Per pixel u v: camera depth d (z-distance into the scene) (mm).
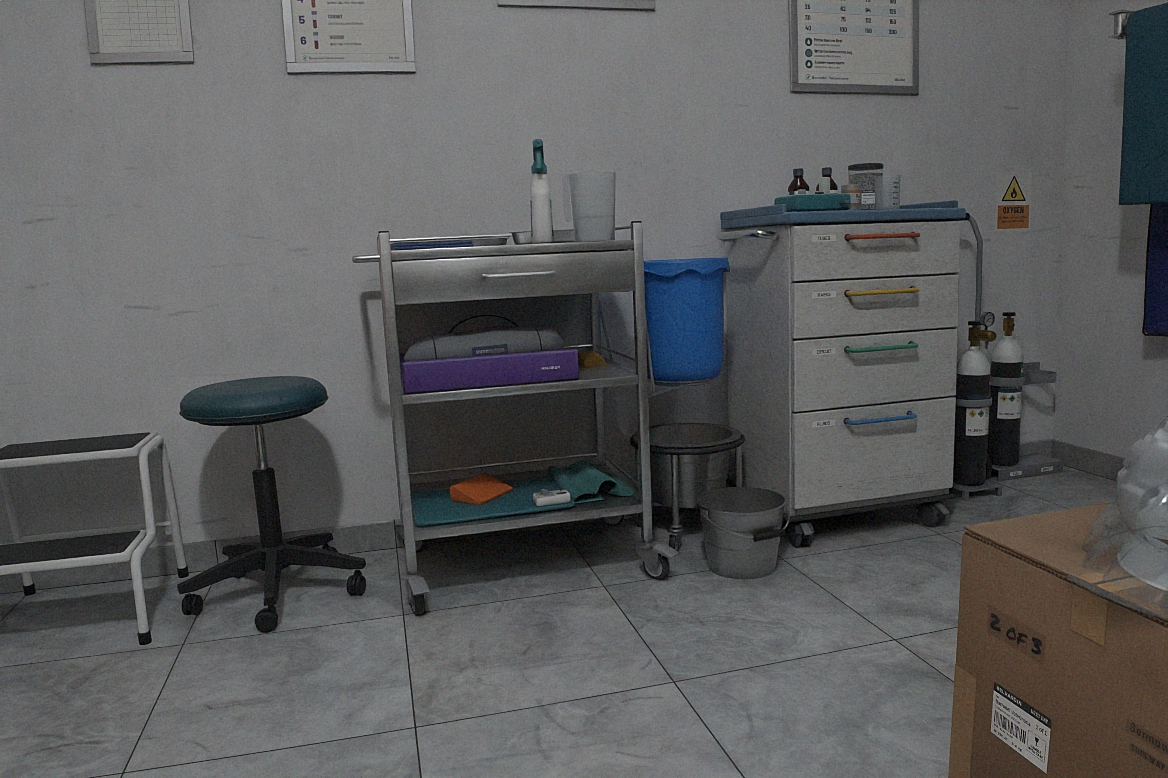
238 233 2182
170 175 2117
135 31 2037
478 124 2296
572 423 2499
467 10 2241
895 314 2200
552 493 2078
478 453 2440
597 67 2354
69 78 2021
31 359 2098
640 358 2014
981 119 2698
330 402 2310
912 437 2273
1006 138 2734
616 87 2377
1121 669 866
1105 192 2655
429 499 2160
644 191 2445
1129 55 2253
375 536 2390
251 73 2128
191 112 2106
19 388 2101
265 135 2161
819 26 2498
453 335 1973
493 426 2439
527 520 2006
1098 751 902
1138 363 2593
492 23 2263
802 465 2197
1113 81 2578
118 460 2190
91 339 2128
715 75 2446
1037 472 2813
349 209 2244
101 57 2023
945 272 2220
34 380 2107
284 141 2175
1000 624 1048
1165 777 817
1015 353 2734
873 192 2441
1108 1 2560
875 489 2268
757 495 2217
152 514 1977
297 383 1989
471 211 2328
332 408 2314
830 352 2166
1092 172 2698
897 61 2582
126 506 2213
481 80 2279
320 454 2325
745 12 2439
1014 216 2787
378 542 2395
